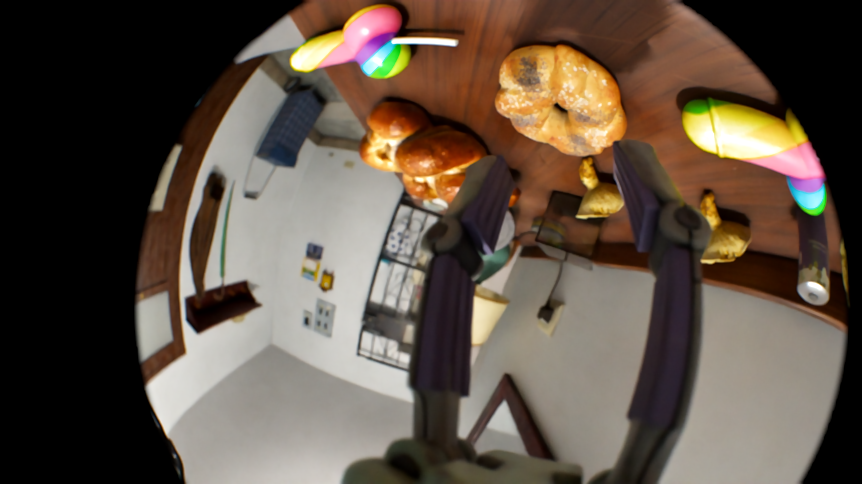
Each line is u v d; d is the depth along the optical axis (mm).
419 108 147
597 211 175
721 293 162
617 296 347
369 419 1566
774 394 64
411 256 1675
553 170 210
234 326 972
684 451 142
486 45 66
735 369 123
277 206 1192
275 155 704
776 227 57
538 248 696
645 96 64
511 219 385
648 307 275
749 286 111
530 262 806
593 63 54
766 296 90
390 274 1668
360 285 1732
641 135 98
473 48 70
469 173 65
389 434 1518
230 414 629
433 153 165
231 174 503
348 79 95
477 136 189
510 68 73
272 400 1073
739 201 80
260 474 493
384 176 1556
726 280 141
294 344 1690
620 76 59
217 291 705
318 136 1231
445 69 93
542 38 52
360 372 1900
